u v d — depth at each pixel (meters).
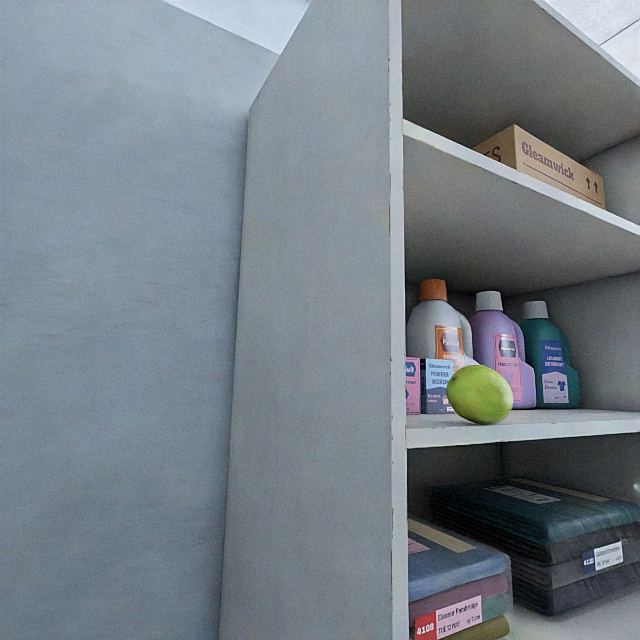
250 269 0.778
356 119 0.485
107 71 0.776
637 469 0.872
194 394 0.779
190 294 0.800
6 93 0.688
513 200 0.583
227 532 0.742
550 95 0.815
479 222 0.661
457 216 0.641
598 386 0.955
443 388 0.633
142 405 0.730
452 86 0.797
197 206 0.830
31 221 0.682
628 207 0.937
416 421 0.474
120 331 0.728
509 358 0.833
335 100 0.538
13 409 0.637
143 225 0.772
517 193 0.562
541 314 0.946
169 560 0.720
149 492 0.718
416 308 0.786
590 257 0.820
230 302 0.839
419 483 0.994
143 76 0.810
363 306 0.433
